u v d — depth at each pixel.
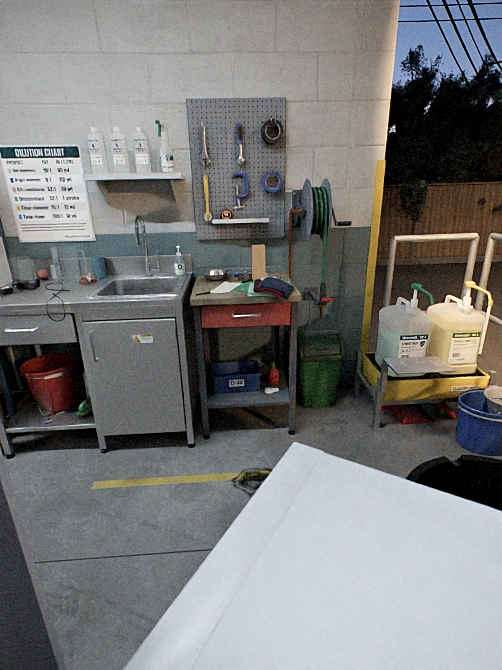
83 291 1.996
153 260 2.347
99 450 2.156
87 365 1.942
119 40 1.965
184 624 0.469
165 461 2.056
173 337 1.900
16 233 2.261
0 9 1.895
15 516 0.471
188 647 0.446
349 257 2.430
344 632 0.456
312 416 2.424
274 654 0.436
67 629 1.286
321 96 2.106
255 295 1.903
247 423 2.368
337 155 2.216
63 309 1.807
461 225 9.417
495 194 9.200
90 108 2.061
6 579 0.422
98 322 1.850
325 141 2.186
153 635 0.459
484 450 2.037
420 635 0.452
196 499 1.801
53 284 2.160
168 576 1.449
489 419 1.940
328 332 2.604
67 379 2.190
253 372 2.442
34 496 1.845
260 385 2.361
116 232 2.292
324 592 0.501
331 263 2.440
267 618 0.472
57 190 2.185
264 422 2.374
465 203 9.236
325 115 2.140
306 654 0.436
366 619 0.469
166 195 2.236
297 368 2.531
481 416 1.961
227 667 0.426
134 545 1.578
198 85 2.053
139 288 2.270
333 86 2.093
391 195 9.061
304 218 2.159
